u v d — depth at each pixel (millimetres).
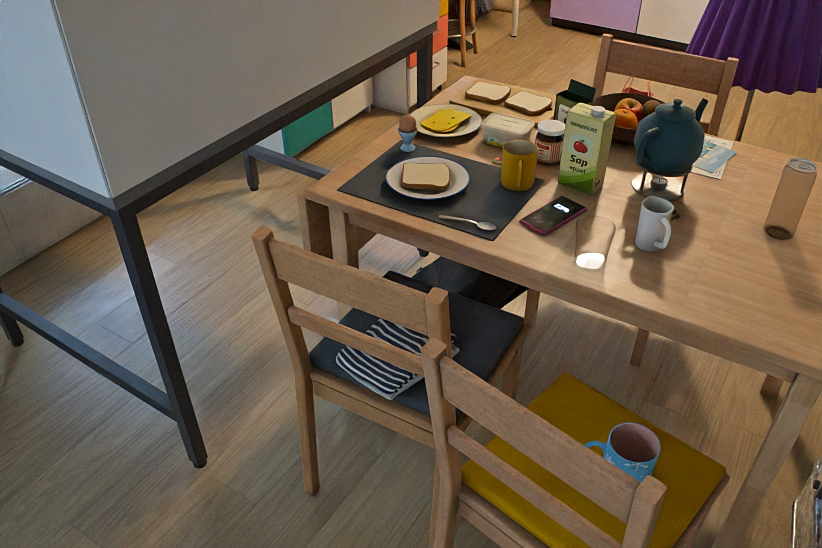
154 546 1775
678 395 2165
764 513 1837
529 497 1157
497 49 4407
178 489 1910
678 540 1319
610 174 1740
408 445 2026
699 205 1629
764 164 1779
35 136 1423
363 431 2066
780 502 1862
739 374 2231
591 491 1001
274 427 2079
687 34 4262
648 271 1437
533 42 4502
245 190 3113
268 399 2164
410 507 1866
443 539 1479
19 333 2331
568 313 2466
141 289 1554
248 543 1784
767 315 1330
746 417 2093
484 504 1387
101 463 1976
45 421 2094
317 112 3294
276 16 1591
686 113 1549
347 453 2005
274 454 2002
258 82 1616
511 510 1345
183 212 2980
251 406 2142
